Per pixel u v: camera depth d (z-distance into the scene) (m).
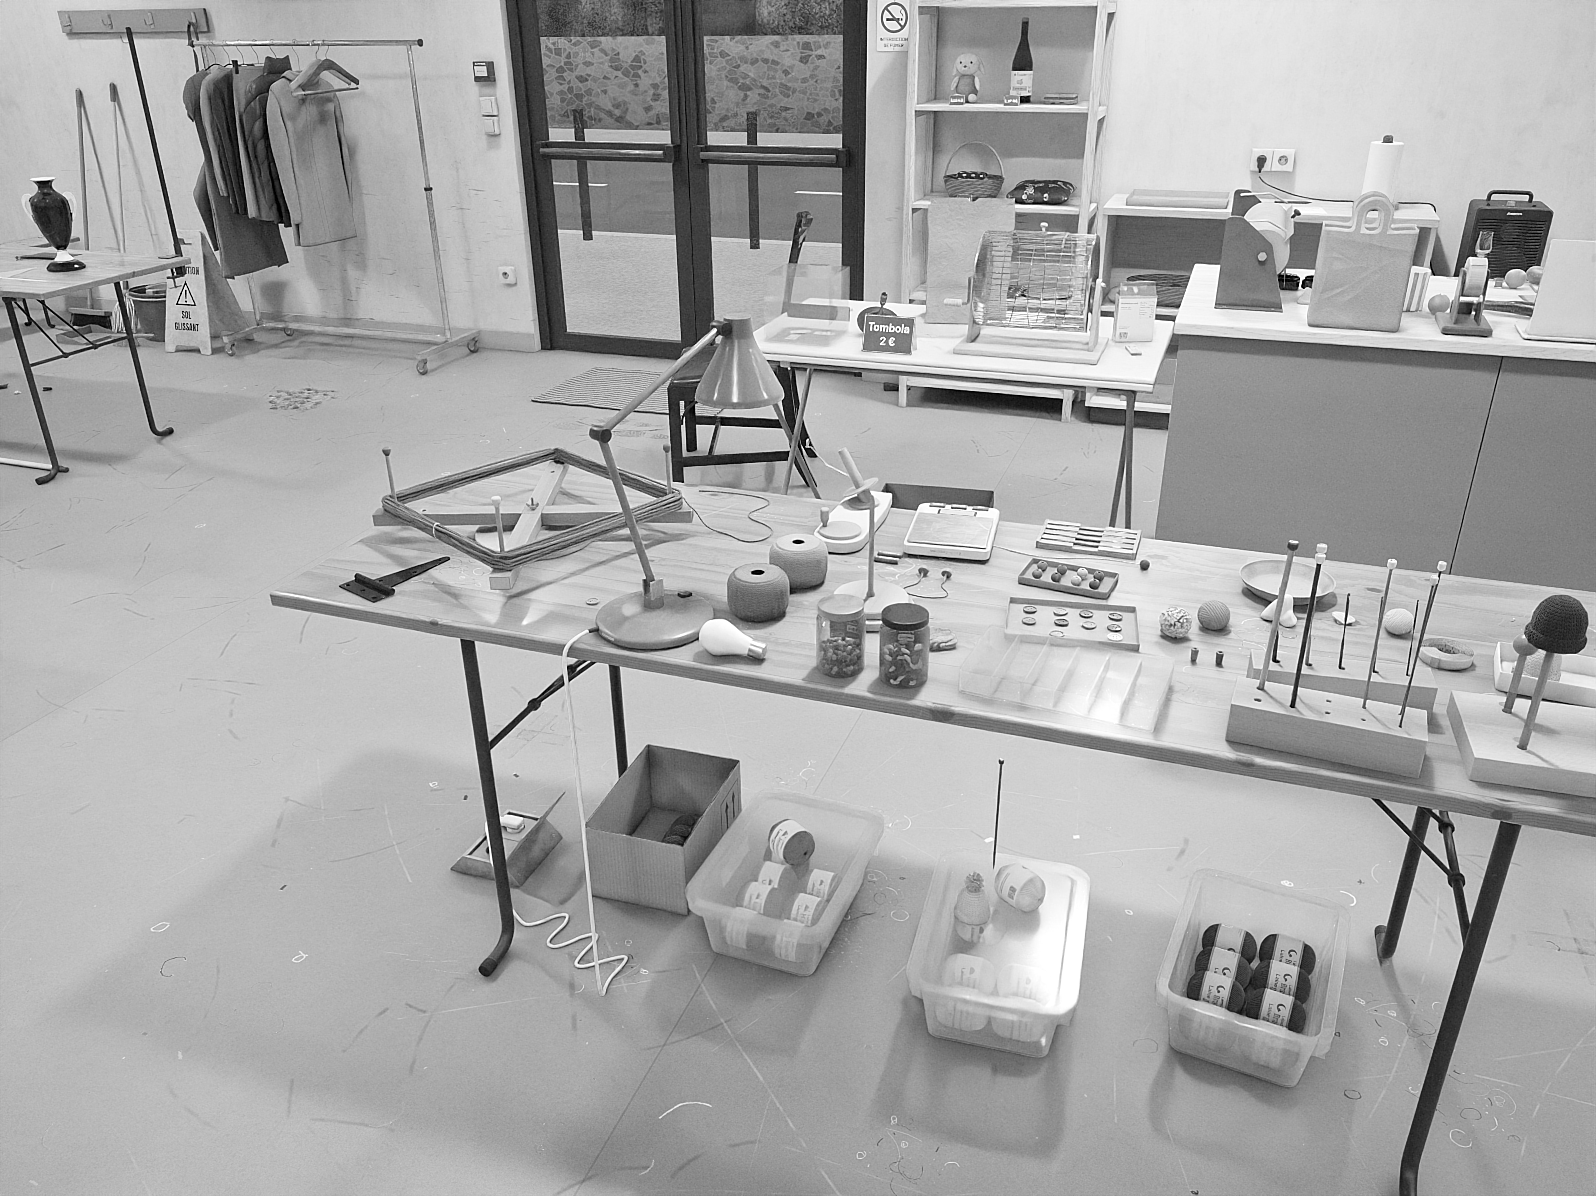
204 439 5.226
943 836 2.670
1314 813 2.726
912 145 5.018
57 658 3.465
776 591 1.909
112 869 2.607
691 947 2.366
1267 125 4.866
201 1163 1.938
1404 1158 1.854
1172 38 4.855
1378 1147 1.934
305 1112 2.025
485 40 5.853
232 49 6.353
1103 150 5.075
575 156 6.015
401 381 5.998
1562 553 3.025
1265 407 3.125
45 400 5.788
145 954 2.370
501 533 1.978
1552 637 1.431
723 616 1.953
